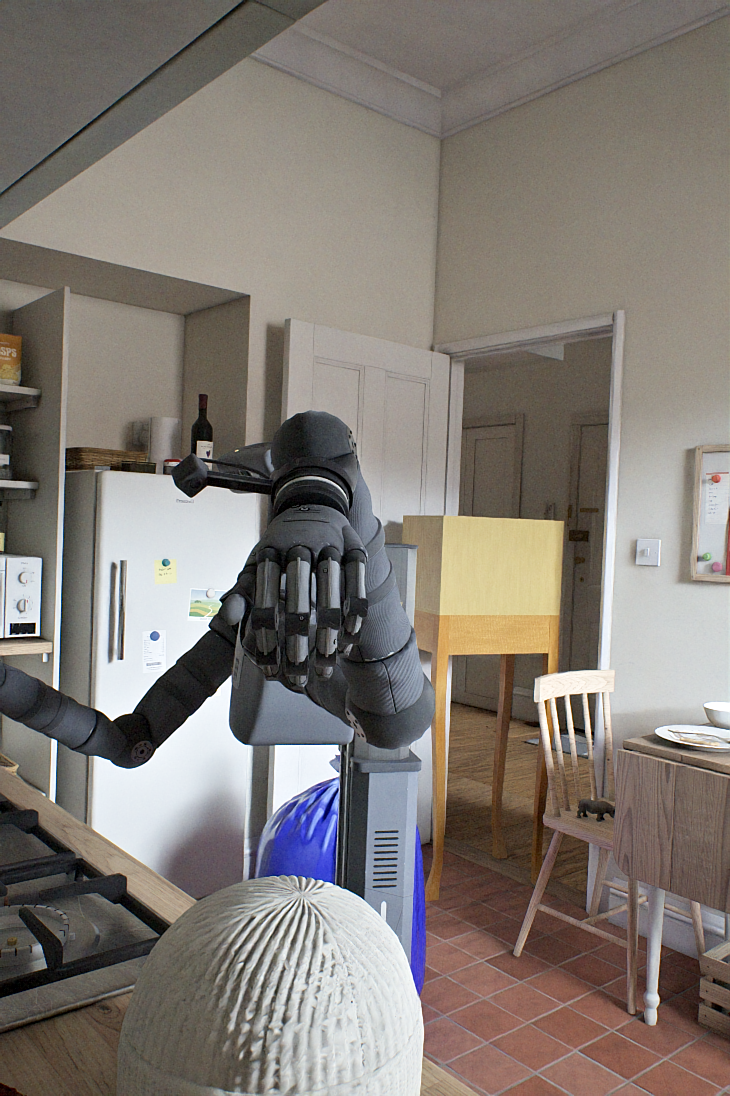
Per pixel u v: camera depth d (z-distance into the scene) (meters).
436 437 3.647
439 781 3.144
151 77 0.330
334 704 0.985
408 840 1.457
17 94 0.344
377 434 3.426
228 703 3.018
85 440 3.325
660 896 2.390
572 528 6.027
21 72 0.327
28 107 0.355
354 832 1.449
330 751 3.356
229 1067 0.500
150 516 2.806
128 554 2.766
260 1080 0.498
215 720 2.989
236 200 3.136
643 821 2.355
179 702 1.580
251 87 3.153
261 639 0.594
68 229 2.767
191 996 0.521
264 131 3.195
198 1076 0.502
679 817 2.276
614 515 3.055
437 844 3.155
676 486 2.890
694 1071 2.207
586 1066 2.212
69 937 0.800
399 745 0.929
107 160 2.835
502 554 3.202
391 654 0.855
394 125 3.575
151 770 2.849
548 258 3.298
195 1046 0.506
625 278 3.045
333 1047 0.513
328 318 3.413
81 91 0.340
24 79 0.332
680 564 2.876
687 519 2.859
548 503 6.169
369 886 1.440
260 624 0.588
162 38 0.300
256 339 3.214
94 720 1.495
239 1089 0.497
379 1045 0.532
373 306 3.550
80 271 2.975
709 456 2.792
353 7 3.006
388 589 0.828
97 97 0.344
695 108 2.854
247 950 0.533
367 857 1.438
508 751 5.387
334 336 3.259
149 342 3.469
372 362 3.391
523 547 3.234
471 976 2.637
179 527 2.872
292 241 3.293
